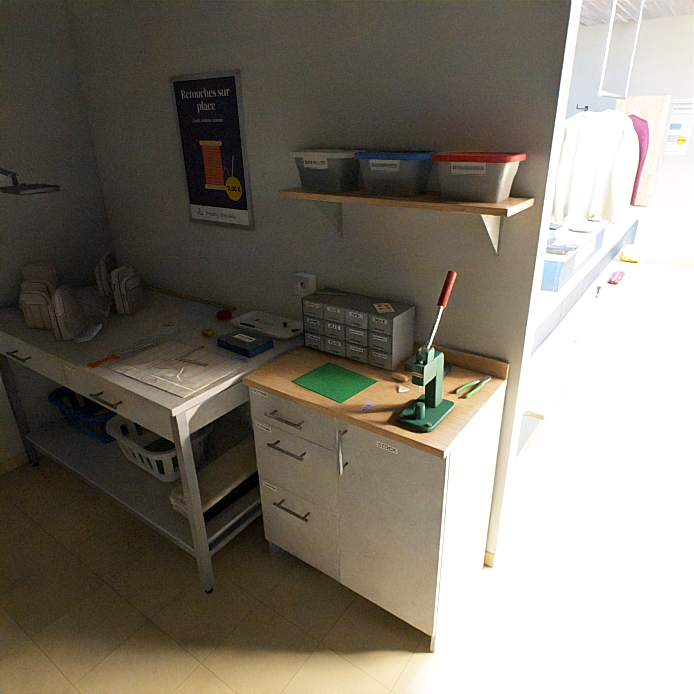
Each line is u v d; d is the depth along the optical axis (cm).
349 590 203.1
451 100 157.2
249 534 231.7
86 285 290.9
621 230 394.8
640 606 194.2
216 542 201.2
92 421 252.7
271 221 218.9
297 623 190.1
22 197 253.9
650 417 315.9
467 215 166.9
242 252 236.3
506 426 185.7
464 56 150.7
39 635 187.4
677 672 170.9
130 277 241.5
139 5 220.6
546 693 165.4
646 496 250.3
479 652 178.5
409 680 170.0
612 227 400.4
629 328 449.2
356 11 165.1
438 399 156.8
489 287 171.0
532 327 174.3
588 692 165.5
